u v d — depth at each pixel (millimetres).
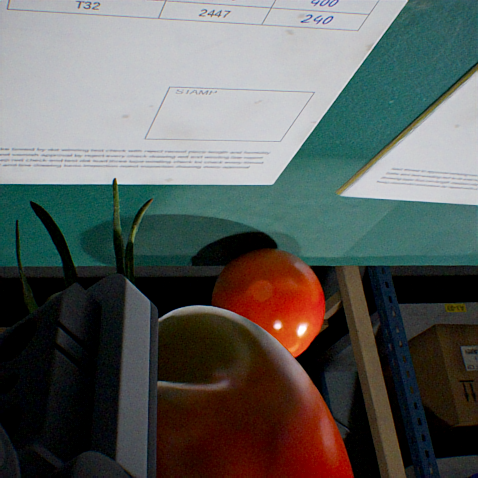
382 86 432
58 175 451
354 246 586
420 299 3116
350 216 548
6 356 134
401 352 2650
